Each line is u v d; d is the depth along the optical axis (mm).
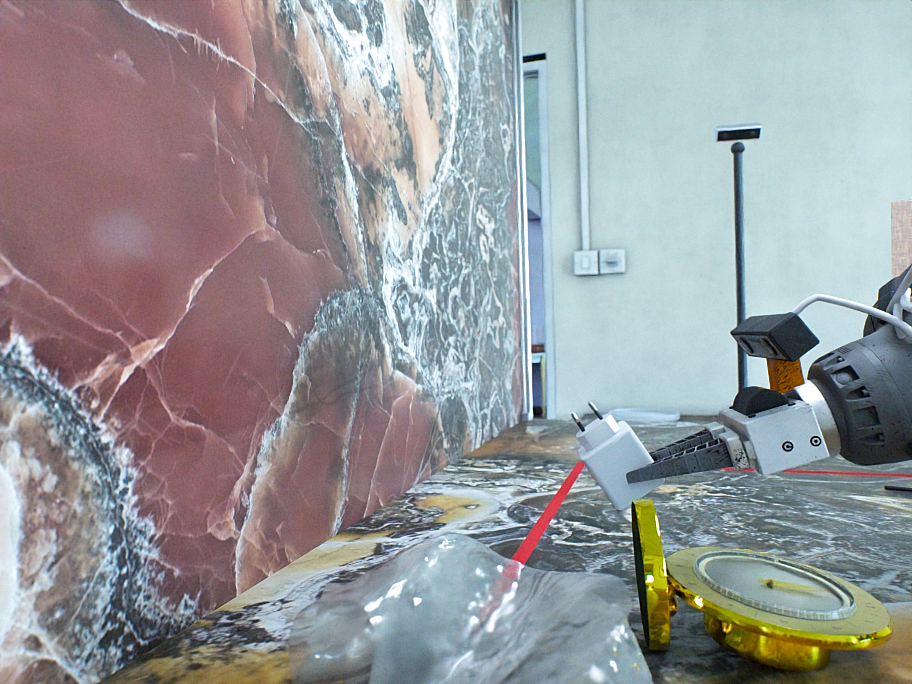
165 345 510
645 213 2470
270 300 640
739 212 1403
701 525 741
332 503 741
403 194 948
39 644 408
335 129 768
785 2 2307
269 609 554
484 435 1293
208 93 564
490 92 1391
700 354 2424
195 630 520
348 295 787
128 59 484
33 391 408
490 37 1401
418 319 990
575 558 650
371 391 838
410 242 968
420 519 797
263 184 634
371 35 863
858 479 925
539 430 1427
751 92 2348
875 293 2248
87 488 442
